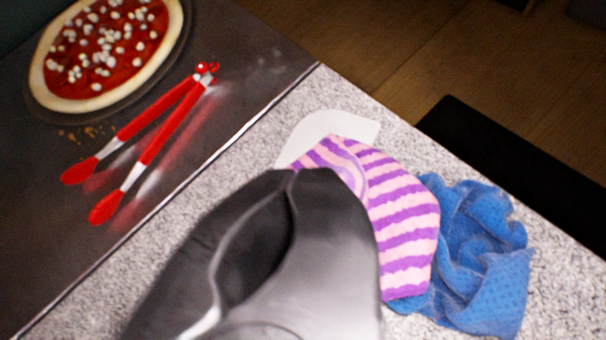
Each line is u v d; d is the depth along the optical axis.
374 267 0.077
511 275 0.217
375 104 0.355
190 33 0.481
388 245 0.253
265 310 0.072
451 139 1.226
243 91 0.410
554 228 0.267
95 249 0.369
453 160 0.309
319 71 0.392
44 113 0.487
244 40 0.446
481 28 1.393
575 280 0.249
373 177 0.288
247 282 0.107
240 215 0.104
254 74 0.416
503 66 1.297
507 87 1.258
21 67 0.556
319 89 0.382
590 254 0.254
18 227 0.412
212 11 0.489
